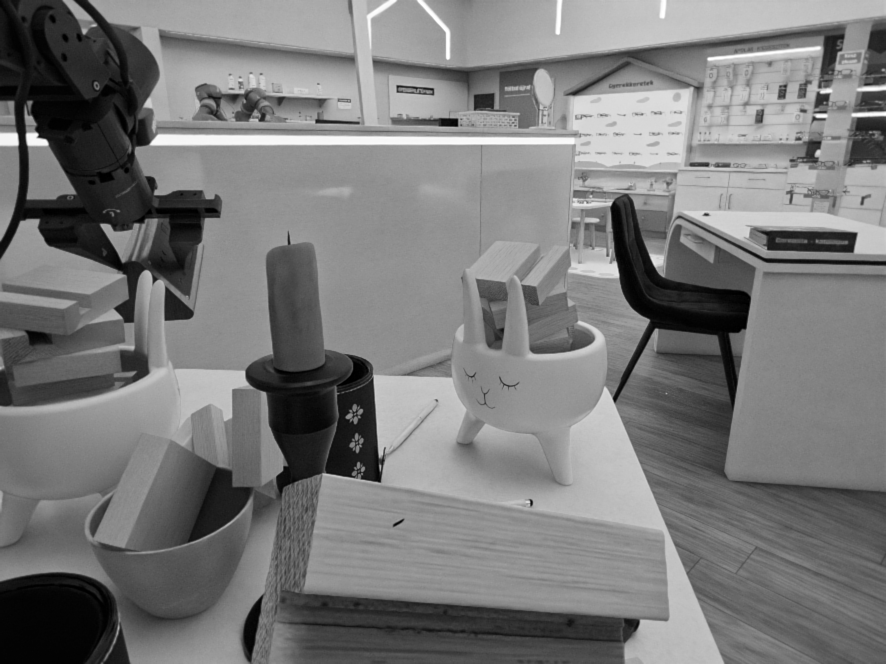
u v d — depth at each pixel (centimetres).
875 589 146.0
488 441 61.9
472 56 813.7
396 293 259.6
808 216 249.6
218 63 626.2
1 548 45.7
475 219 285.0
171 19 553.1
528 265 52.9
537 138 306.4
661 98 678.1
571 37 703.5
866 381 177.3
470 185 277.7
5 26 38.0
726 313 211.5
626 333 342.4
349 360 33.8
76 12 501.7
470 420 59.7
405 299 264.1
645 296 218.8
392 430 64.3
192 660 35.8
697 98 655.4
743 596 143.8
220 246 199.8
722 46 626.7
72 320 40.9
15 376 41.1
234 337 210.4
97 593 25.8
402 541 8.3
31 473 40.8
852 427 182.0
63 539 46.7
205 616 39.1
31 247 162.7
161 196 56.8
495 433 63.6
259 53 654.2
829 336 175.0
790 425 184.7
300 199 217.1
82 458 41.5
